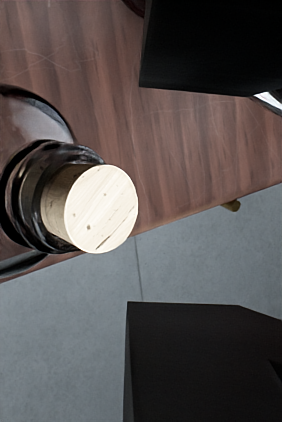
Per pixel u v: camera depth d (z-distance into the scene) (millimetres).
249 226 1447
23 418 1199
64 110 270
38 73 264
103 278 1272
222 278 1414
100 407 1277
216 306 79
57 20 267
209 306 79
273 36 65
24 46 261
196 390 54
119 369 1295
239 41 66
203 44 67
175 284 1355
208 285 1397
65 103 270
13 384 1187
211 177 308
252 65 73
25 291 1193
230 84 79
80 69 273
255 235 1456
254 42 66
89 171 153
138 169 288
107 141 280
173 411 50
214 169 308
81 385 1255
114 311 1286
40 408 1215
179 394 53
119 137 283
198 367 59
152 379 56
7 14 257
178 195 299
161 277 1337
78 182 152
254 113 319
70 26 270
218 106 308
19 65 260
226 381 57
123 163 284
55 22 267
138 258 1309
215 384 56
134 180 287
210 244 1396
